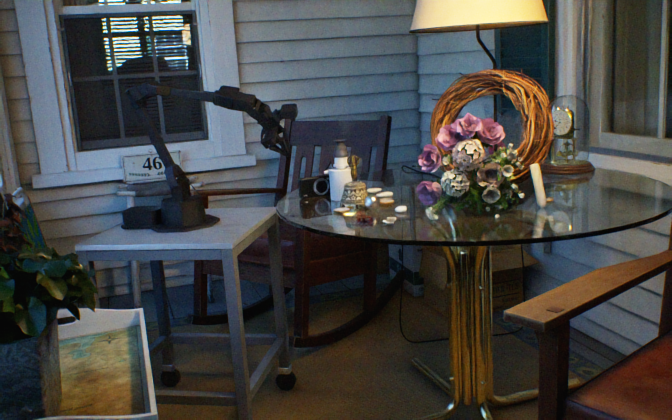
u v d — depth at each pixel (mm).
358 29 3815
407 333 2902
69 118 3432
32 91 3338
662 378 1369
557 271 2920
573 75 2669
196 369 2678
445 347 2738
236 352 1956
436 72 3741
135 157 3516
